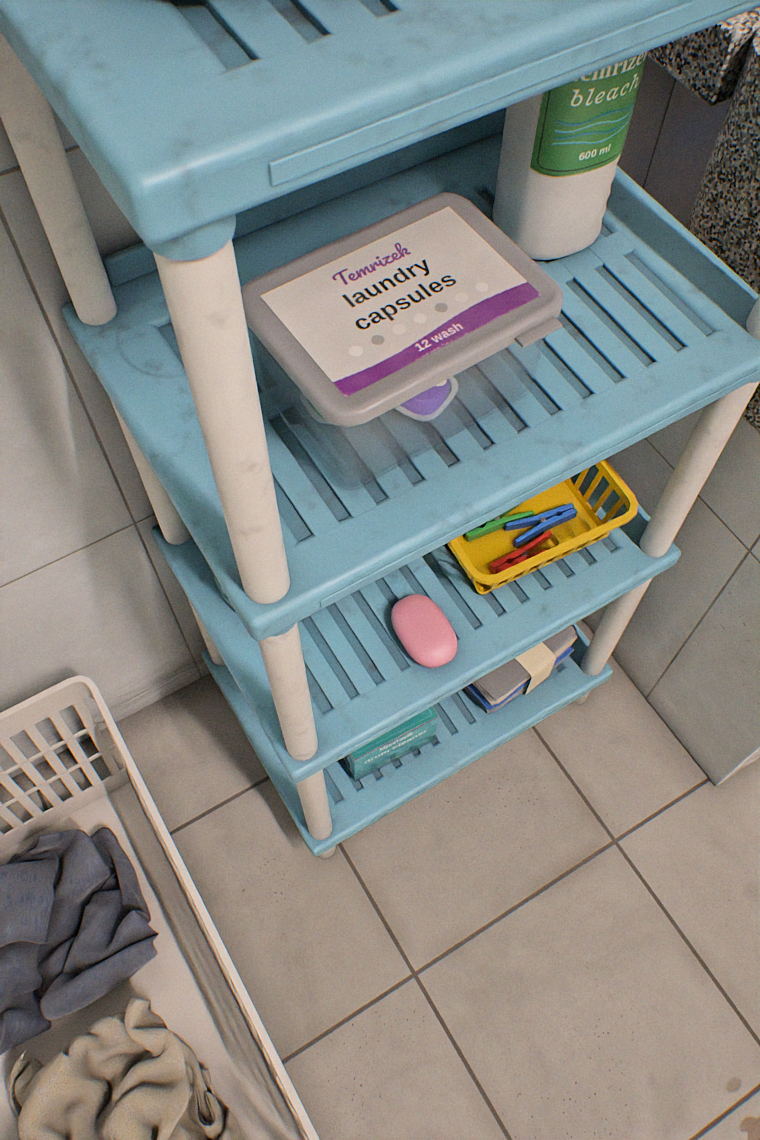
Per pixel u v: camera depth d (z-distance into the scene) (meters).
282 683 0.649
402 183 0.719
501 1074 1.041
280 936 1.110
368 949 1.104
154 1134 0.907
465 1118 1.020
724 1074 1.042
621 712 1.249
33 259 0.631
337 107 0.290
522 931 1.114
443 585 0.893
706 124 0.916
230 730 1.235
